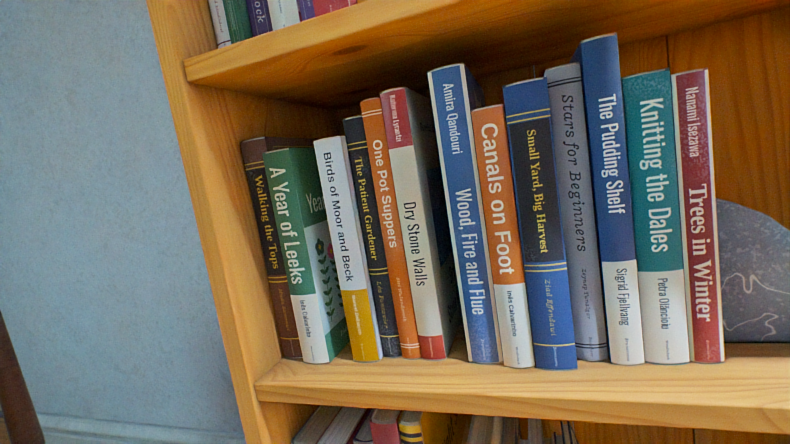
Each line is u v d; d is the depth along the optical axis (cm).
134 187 81.5
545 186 29.6
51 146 87.4
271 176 37.5
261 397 37.8
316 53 32.0
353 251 36.7
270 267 40.7
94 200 86.0
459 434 51.5
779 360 28.6
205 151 35.4
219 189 36.5
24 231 95.7
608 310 30.9
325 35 29.5
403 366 36.4
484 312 33.7
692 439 52.5
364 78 43.1
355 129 35.4
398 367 36.4
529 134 29.3
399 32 30.2
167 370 87.9
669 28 42.8
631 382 28.8
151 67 74.8
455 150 32.1
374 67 39.2
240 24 35.9
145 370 90.3
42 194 91.2
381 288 37.4
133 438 92.9
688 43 45.3
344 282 37.6
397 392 32.8
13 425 66.3
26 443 67.1
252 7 36.5
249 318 38.4
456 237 33.5
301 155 38.7
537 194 29.9
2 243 99.3
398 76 44.8
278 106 47.0
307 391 35.9
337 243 37.1
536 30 35.5
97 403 98.2
